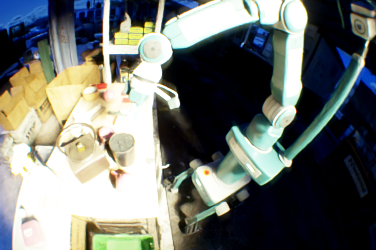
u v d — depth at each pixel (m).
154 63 0.261
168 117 1.854
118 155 0.388
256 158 0.490
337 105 0.255
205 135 1.750
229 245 0.885
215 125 1.934
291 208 1.171
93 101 0.691
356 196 0.826
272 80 0.374
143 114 0.678
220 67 4.224
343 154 1.297
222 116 2.132
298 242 0.855
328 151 2.335
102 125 0.585
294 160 1.770
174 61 3.657
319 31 1.325
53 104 0.761
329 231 0.867
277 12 0.175
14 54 1.728
